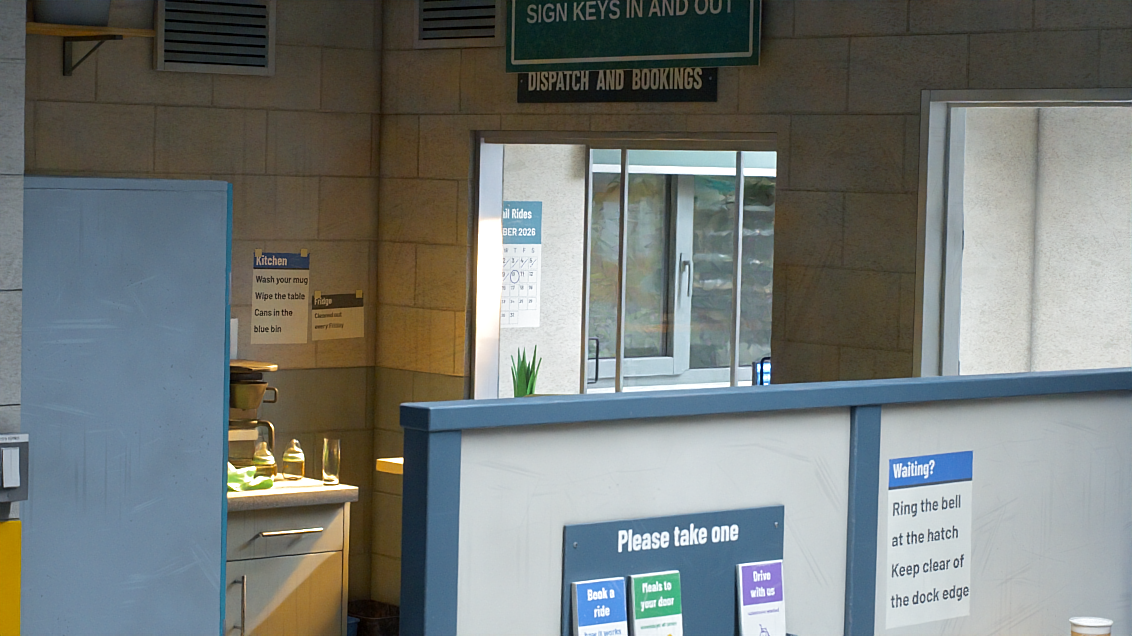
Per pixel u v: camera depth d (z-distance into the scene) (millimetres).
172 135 7795
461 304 8004
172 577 4830
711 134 7206
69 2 7238
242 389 7639
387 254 8280
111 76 7647
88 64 7595
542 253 8767
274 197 8049
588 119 7550
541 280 8771
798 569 4152
